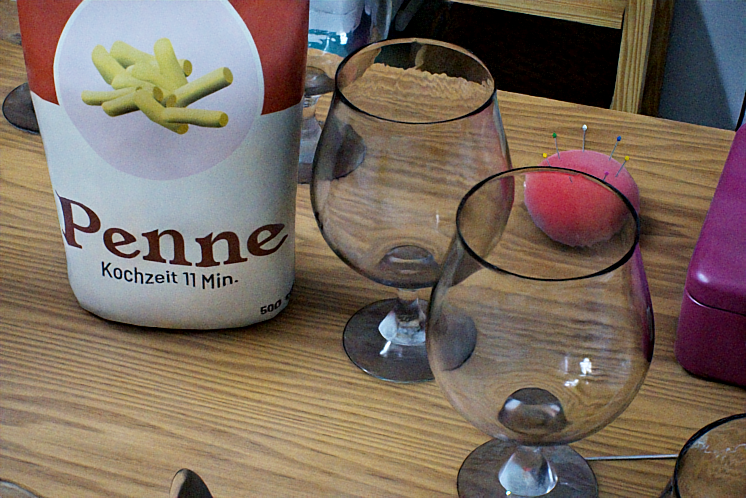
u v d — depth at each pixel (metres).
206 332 0.799
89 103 0.719
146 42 0.708
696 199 0.894
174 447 0.735
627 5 1.877
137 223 0.752
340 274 0.837
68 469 0.723
